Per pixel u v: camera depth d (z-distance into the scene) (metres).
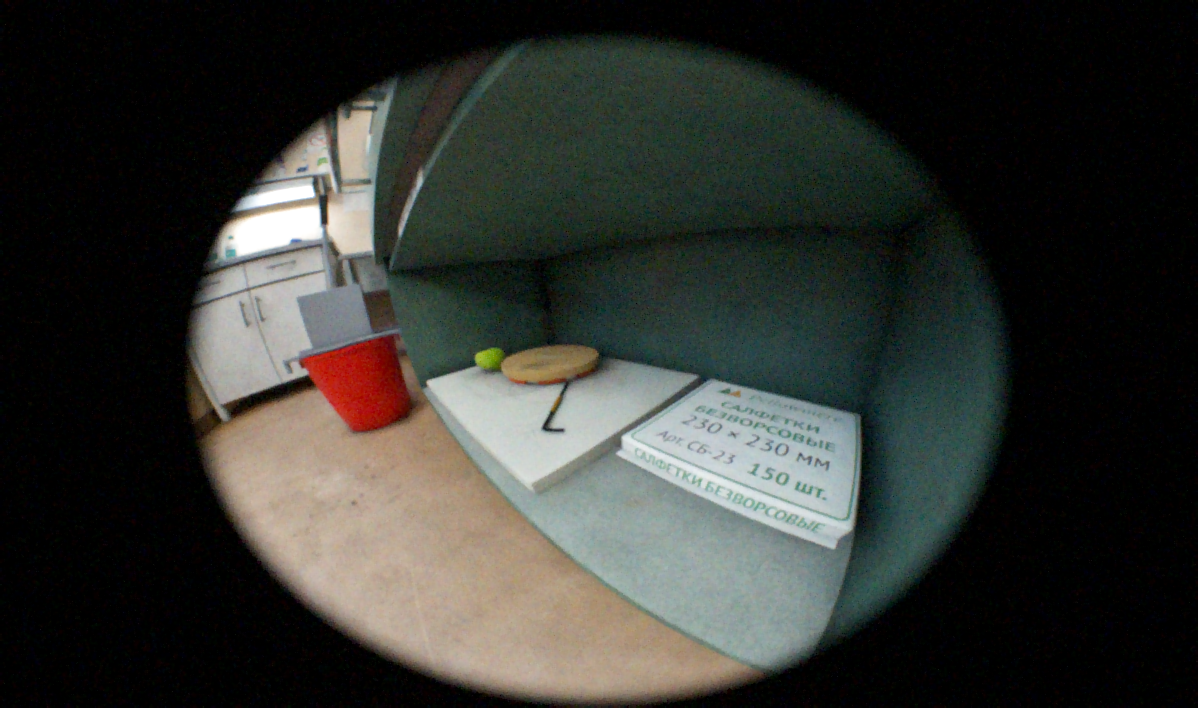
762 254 0.316
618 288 0.538
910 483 0.092
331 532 0.215
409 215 0.162
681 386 0.416
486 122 0.066
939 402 0.092
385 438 0.491
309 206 0.744
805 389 0.346
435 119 0.075
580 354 0.537
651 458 0.239
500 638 0.127
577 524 0.195
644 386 0.427
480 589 0.185
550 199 0.193
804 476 0.169
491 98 0.050
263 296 0.577
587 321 0.649
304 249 0.654
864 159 0.066
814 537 0.124
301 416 0.588
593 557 0.159
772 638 0.068
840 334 0.281
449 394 0.443
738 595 0.109
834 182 0.109
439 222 0.203
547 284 0.703
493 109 0.058
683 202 0.213
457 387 0.476
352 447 0.444
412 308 0.479
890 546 0.073
